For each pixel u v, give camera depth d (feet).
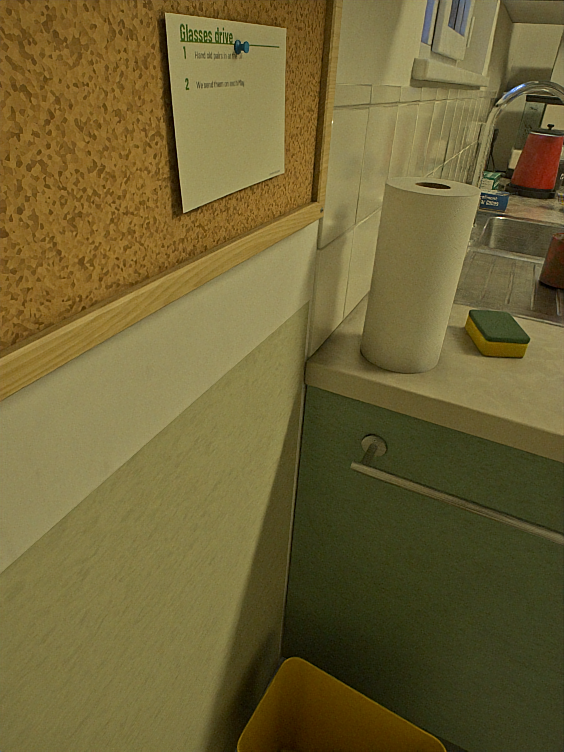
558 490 1.907
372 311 2.052
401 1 1.999
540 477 1.917
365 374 2.057
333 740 2.970
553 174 5.506
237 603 2.232
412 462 2.172
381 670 3.077
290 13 1.175
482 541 2.204
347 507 2.498
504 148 7.193
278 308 1.707
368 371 2.079
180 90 0.882
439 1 3.662
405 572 2.535
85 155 0.747
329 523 2.621
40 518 0.918
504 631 2.414
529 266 3.451
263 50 1.093
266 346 1.699
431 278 1.844
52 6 0.626
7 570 0.872
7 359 0.695
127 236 0.884
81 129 0.726
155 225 0.946
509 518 1.846
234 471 1.749
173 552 1.478
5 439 0.794
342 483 2.432
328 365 2.107
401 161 2.695
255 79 1.097
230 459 1.685
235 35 0.984
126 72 0.772
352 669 3.227
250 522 2.076
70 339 0.793
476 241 3.857
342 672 3.304
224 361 1.442
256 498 2.060
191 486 1.467
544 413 1.870
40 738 1.101
